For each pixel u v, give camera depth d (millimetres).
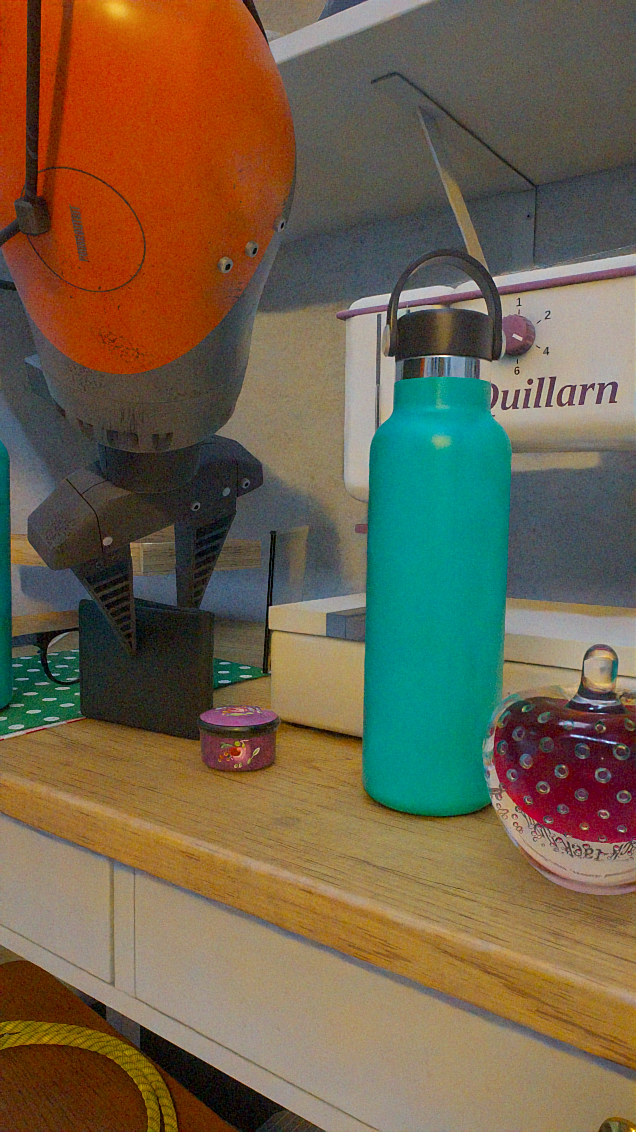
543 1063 321
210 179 297
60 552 436
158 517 467
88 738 546
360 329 556
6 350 1126
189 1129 594
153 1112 598
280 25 1031
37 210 297
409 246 942
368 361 553
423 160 788
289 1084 404
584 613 559
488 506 399
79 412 388
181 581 550
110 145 282
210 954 429
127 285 322
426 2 542
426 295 527
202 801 433
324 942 339
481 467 395
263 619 1107
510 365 496
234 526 1128
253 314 382
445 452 391
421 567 398
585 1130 312
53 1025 696
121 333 342
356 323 557
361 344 556
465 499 394
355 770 487
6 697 604
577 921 313
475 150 757
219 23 277
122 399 372
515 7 544
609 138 736
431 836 391
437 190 862
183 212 301
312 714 558
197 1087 1237
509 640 469
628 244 799
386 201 896
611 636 461
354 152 772
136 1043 1255
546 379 483
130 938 470
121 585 496
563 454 849
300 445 1052
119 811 418
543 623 509
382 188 859
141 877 458
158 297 329
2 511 590
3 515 591
